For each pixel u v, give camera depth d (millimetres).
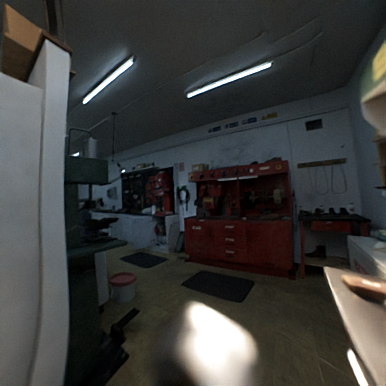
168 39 1488
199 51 1653
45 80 794
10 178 689
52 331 732
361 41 1627
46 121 777
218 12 1263
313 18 1361
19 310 686
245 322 1450
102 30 1357
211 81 2178
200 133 3759
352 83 2063
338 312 441
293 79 2107
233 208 3087
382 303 460
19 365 693
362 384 388
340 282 547
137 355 1184
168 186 4027
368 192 1891
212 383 101
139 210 4814
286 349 1178
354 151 2192
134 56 1632
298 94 2464
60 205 808
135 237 3609
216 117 3347
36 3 1199
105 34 1393
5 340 663
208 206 3068
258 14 1280
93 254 1171
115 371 1083
